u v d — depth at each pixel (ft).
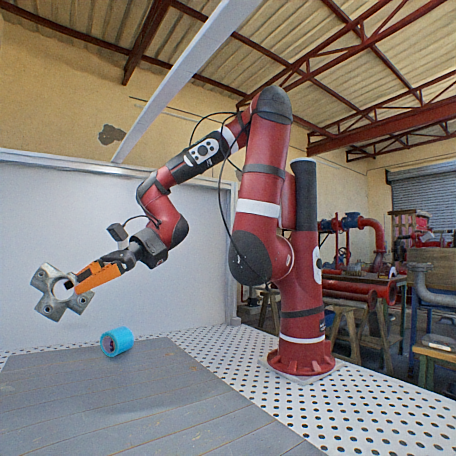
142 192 2.415
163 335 3.411
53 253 2.812
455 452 1.294
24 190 2.650
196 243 3.873
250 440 1.446
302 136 20.255
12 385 1.862
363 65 12.611
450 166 19.402
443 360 4.315
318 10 9.573
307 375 2.185
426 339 4.891
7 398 1.697
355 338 6.085
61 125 10.685
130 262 1.939
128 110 12.497
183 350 2.913
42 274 1.635
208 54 1.284
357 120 16.950
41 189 2.753
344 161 23.789
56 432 1.410
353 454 1.302
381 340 7.155
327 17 9.902
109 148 11.962
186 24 10.227
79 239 2.985
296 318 2.374
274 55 12.083
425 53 11.442
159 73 13.473
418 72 12.788
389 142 22.072
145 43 9.460
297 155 19.767
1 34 9.256
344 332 8.974
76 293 1.704
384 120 15.309
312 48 11.646
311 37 10.948
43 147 10.264
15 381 1.922
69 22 9.659
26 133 9.866
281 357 2.438
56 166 2.755
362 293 7.437
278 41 11.398
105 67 11.788
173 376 2.271
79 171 2.998
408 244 17.520
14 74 9.583
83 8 9.090
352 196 24.329
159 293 3.530
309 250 2.445
